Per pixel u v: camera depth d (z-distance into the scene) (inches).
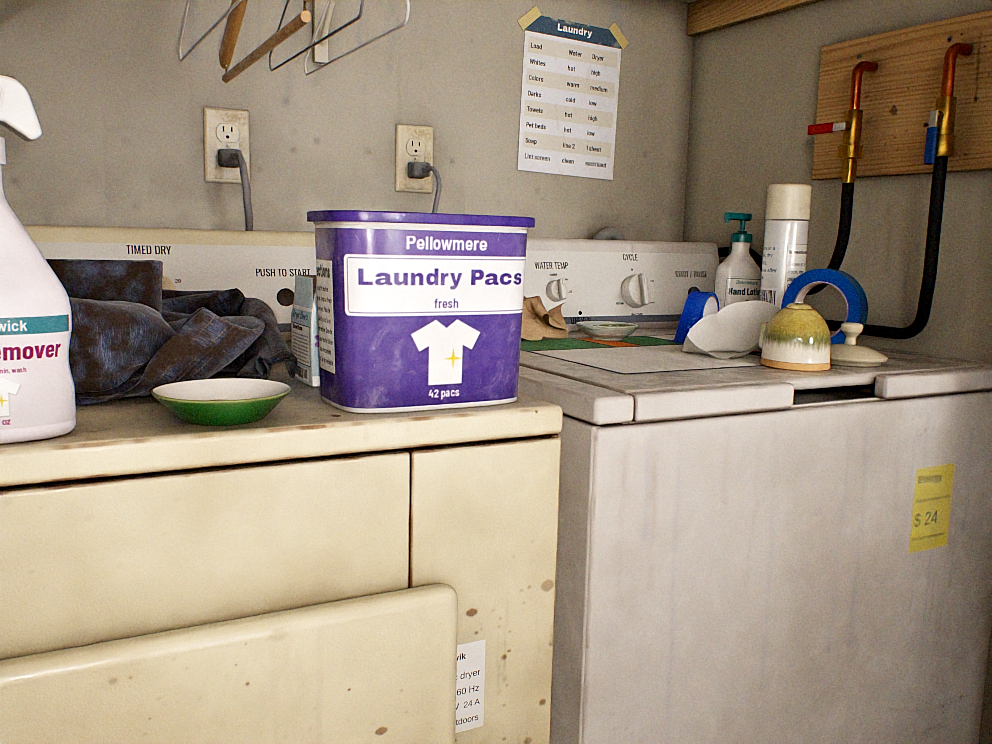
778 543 39.98
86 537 25.35
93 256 46.05
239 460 27.15
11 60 49.54
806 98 61.65
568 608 36.61
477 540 31.54
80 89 51.34
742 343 48.59
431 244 29.88
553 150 66.62
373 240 29.05
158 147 53.74
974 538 46.99
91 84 51.57
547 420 32.23
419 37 60.52
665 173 71.86
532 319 52.36
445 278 30.32
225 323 32.67
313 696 28.00
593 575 35.26
